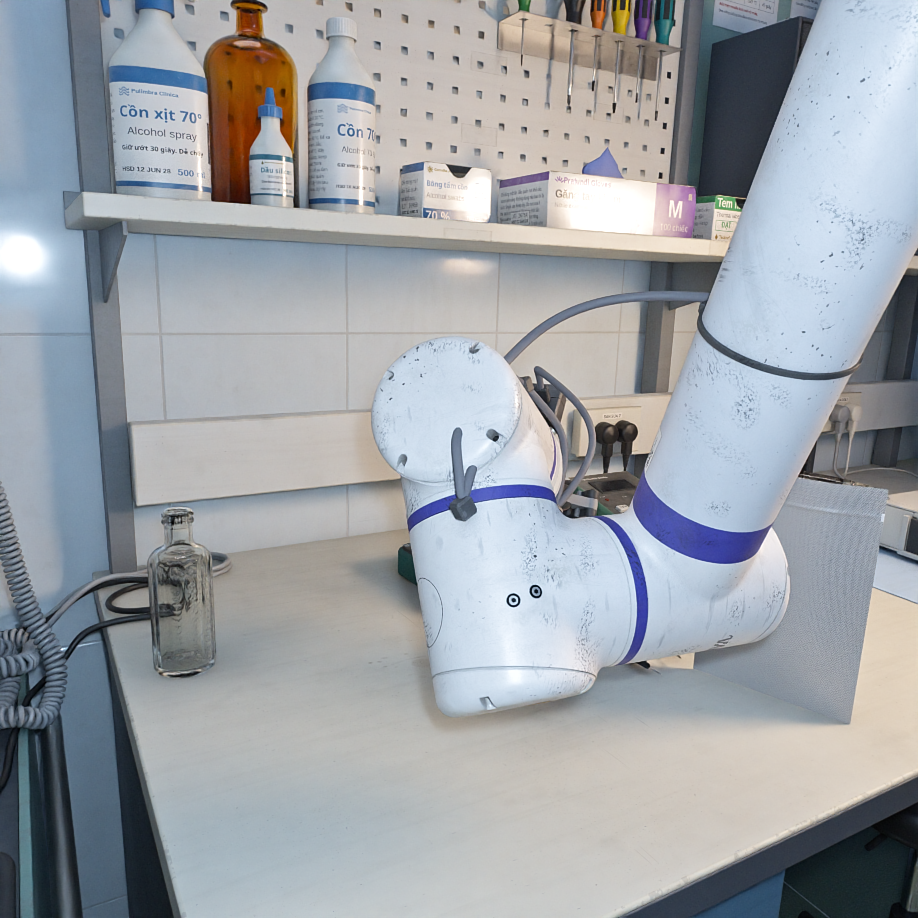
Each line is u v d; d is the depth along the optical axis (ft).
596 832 1.810
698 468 1.471
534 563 1.515
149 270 3.153
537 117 3.740
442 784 1.964
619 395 4.272
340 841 1.753
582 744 2.155
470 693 1.448
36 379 3.038
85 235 2.898
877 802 2.000
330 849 1.728
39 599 3.213
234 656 2.585
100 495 3.244
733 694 2.448
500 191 3.322
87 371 3.121
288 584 3.203
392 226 2.577
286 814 1.835
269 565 3.405
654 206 3.255
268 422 3.265
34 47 2.810
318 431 3.383
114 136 2.365
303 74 3.171
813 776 2.046
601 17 3.641
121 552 3.179
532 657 1.442
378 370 3.741
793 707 2.383
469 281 3.881
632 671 2.573
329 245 3.495
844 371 1.330
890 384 5.365
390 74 3.346
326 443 3.413
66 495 3.180
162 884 2.130
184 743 2.099
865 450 5.824
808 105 1.156
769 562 1.695
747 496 1.466
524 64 3.646
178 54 2.358
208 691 2.364
